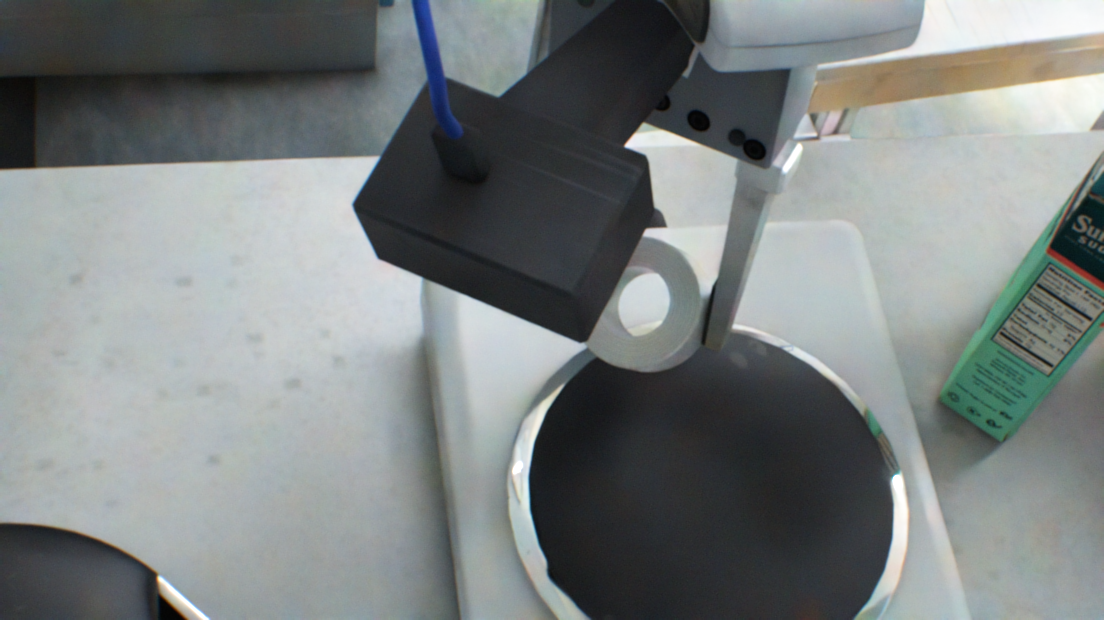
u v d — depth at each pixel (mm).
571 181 416
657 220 712
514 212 412
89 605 403
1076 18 1108
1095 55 1135
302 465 671
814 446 644
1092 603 717
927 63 1071
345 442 680
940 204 815
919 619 627
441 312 654
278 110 1844
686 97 523
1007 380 712
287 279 714
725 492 628
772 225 710
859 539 628
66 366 671
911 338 769
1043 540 728
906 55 1057
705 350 656
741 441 638
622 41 466
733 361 656
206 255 711
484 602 595
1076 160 850
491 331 651
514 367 645
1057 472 748
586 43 462
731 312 599
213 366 685
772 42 428
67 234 702
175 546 642
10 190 707
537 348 652
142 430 664
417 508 672
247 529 652
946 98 2073
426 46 376
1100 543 734
